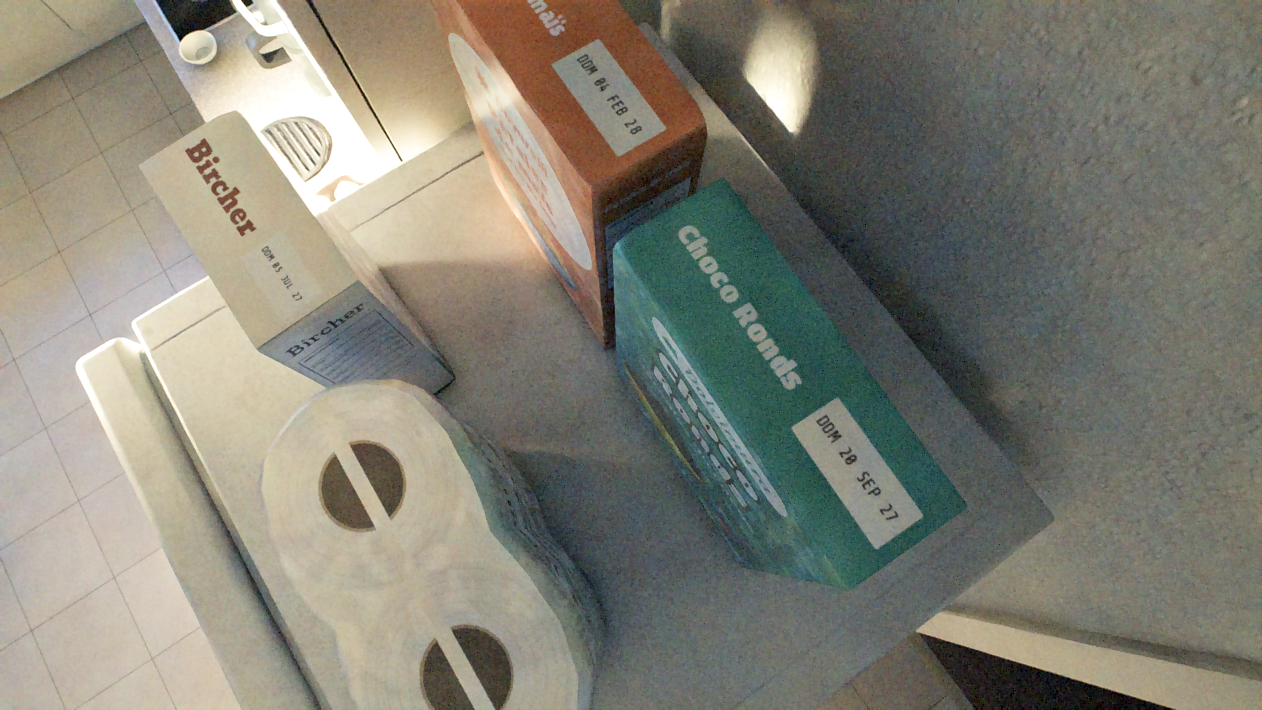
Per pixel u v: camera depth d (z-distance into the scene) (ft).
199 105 5.344
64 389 7.813
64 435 7.677
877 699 6.929
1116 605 2.057
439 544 1.071
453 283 2.004
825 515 0.965
